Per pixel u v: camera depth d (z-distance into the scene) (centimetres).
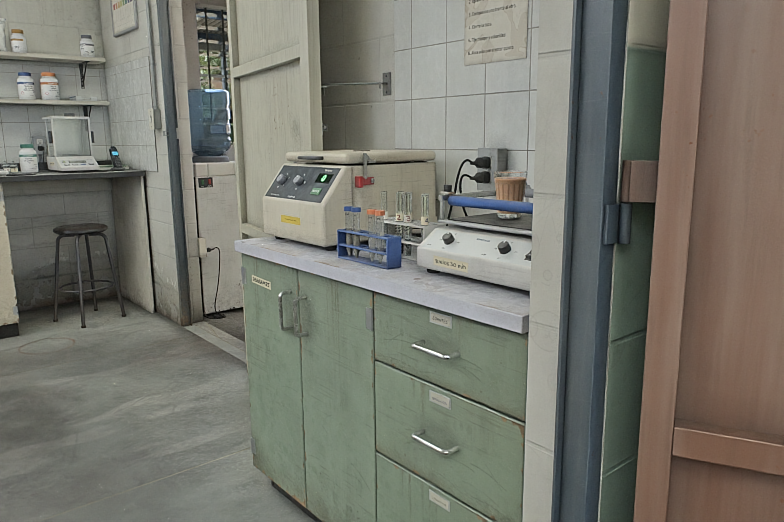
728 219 76.3
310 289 155.9
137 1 361.0
